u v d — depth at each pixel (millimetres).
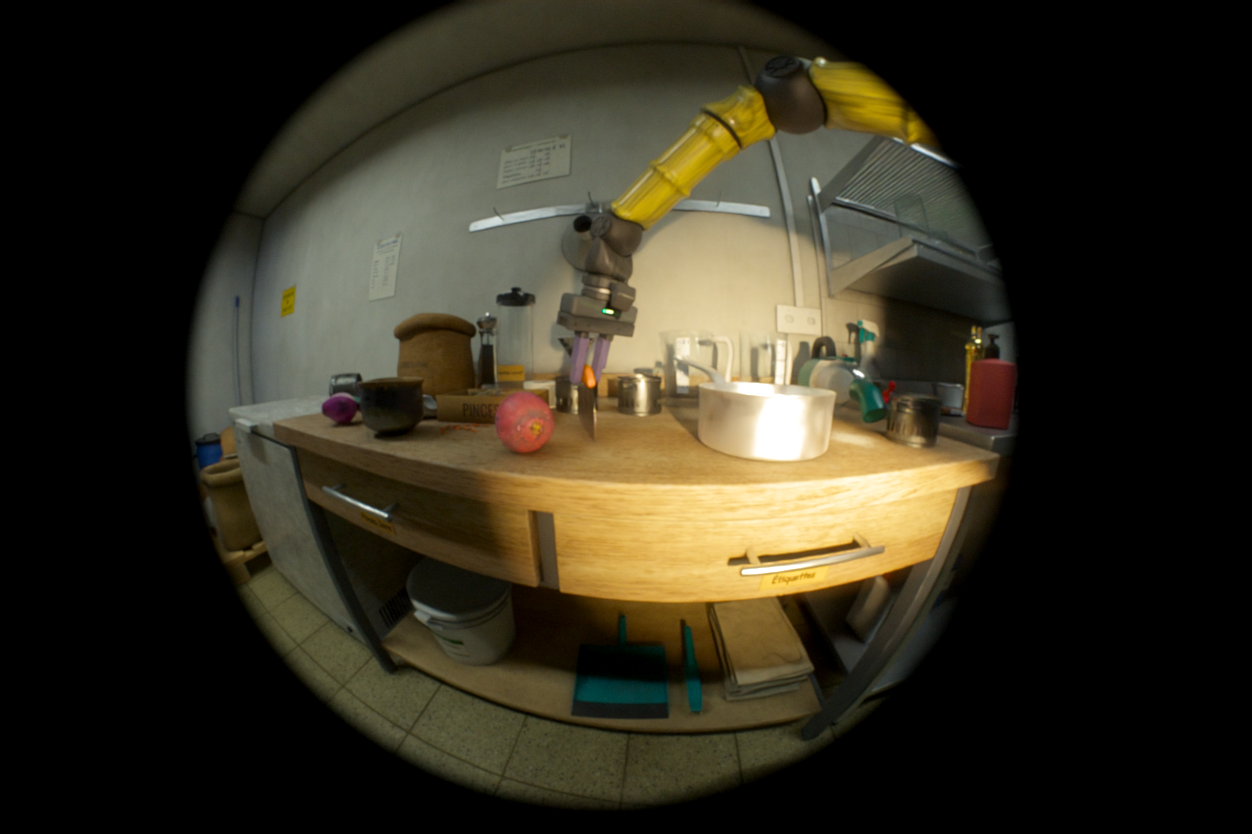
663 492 252
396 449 317
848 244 717
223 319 1085
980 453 189
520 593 878
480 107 866
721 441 331
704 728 362
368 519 373
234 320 1196
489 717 455
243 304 1263
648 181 302
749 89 186
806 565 225
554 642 667
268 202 1103
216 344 1046
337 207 1057
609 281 373
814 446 279
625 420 539
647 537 293
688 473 277
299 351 1211
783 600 835
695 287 843
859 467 240
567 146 840
